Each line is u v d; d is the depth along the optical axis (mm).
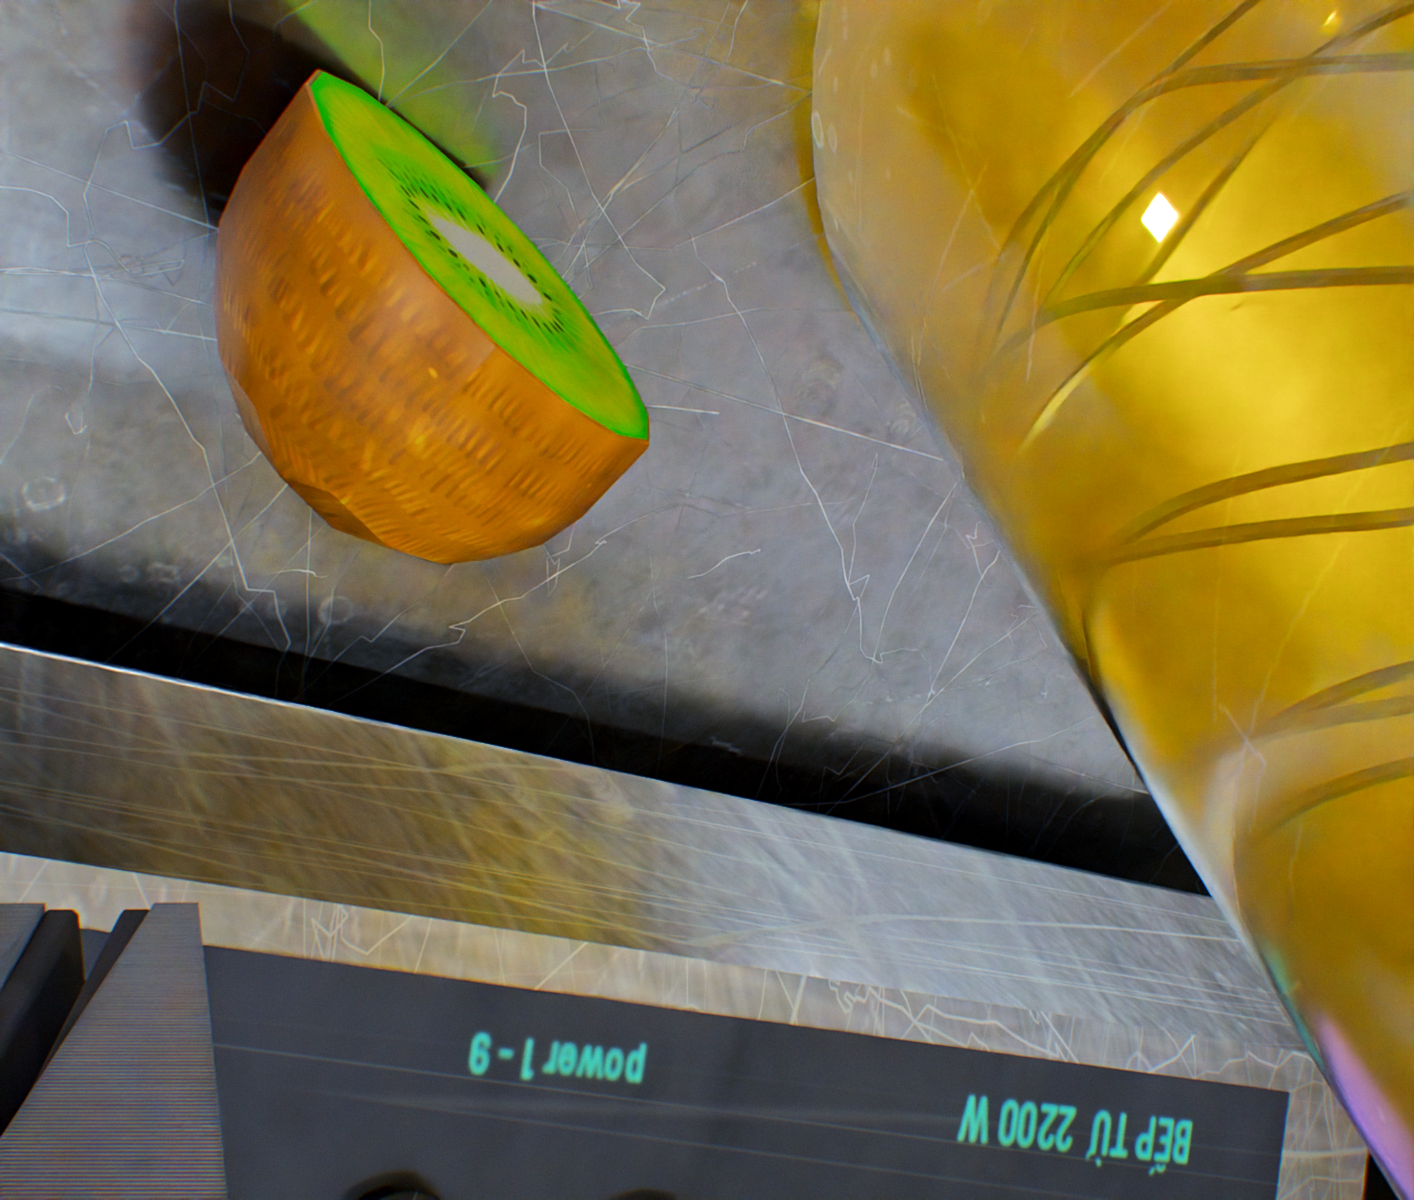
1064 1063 385
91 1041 118
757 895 360
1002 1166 377
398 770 331
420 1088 308
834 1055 354
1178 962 424
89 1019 120
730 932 348
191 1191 103
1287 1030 428
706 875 356
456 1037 312
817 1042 351
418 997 308
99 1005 122
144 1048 117
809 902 367
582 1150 325
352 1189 303
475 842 328
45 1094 112
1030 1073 380
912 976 367
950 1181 370
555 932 323
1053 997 388
